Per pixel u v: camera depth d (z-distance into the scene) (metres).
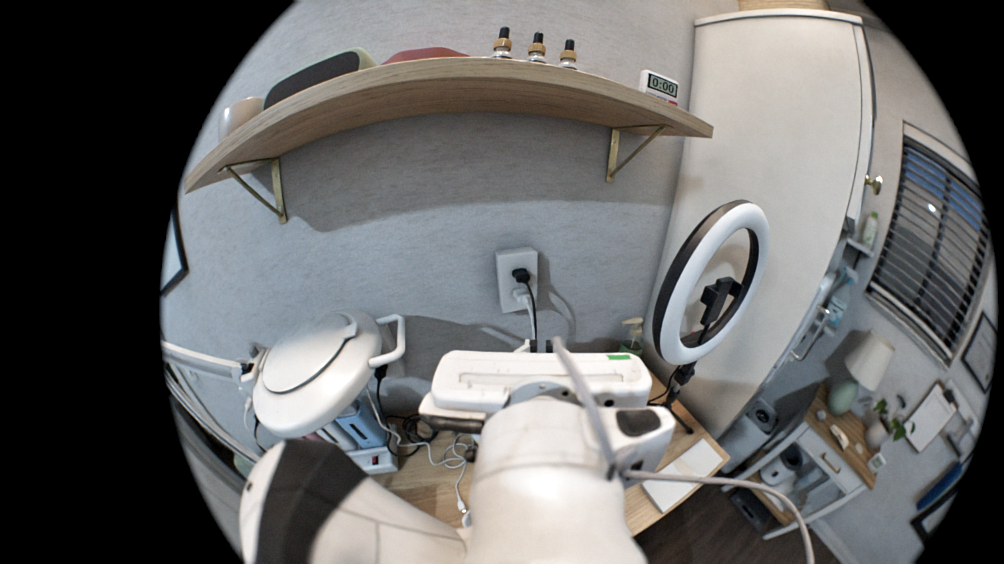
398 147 0.238
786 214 0.305
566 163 0.377
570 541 0.063
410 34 0.136
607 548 0.063
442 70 0.119
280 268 0.198
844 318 0.673
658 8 0.225
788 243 0.316
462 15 0.151
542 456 0.098
